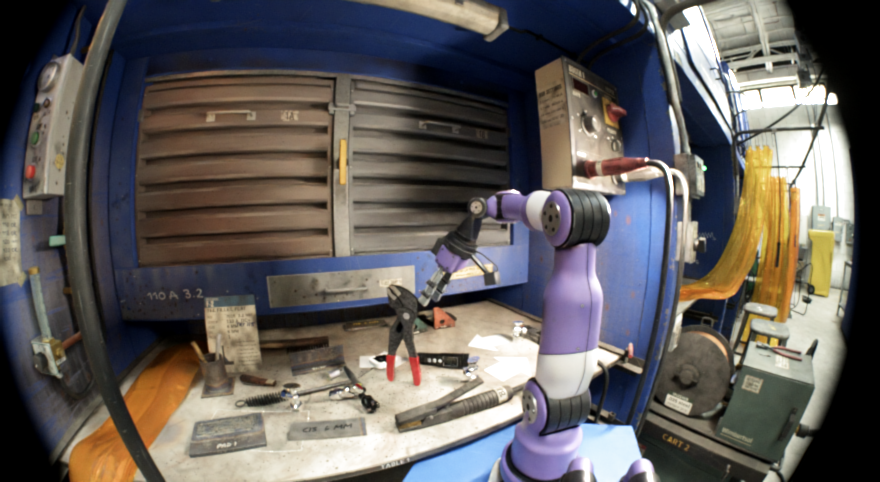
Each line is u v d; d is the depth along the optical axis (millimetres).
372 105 768
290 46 624
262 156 689
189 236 620
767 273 2383
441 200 885
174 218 569
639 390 430
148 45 410
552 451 262
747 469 289
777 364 355
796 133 2539
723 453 390
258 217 667
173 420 369
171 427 348
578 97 528
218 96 580
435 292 580
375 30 600
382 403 541
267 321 1091
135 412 344
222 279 623
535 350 760
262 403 492
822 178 2049
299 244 720
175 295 567
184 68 510
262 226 674
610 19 468
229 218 634
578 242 257
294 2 451
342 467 356
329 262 741
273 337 845
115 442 244
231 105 631
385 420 485
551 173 587
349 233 774
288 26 512
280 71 635
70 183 99
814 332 1197
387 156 839
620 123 611
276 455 359
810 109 1940
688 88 670
